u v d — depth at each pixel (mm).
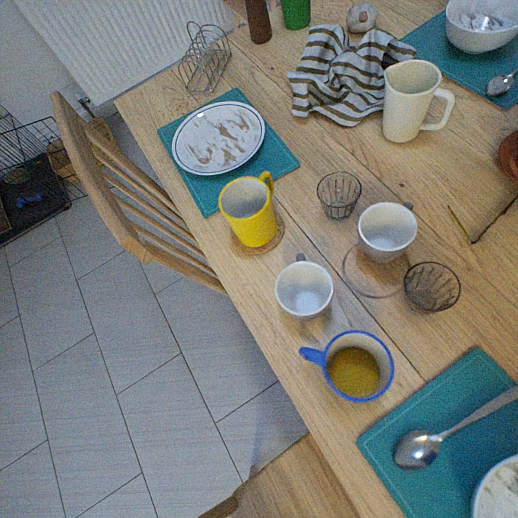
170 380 1273
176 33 1759
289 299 504
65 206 1765
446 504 385
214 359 1275
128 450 1195
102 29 1580
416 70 555
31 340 1461
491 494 371
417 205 557
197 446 1158
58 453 1237
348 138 643
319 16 819
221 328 1321
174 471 1139
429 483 396
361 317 497
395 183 582
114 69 1735
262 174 530
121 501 1131
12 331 1499
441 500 387
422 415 426
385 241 532
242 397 1198
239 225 504
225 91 768
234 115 705
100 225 1664
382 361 418
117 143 1877
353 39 760
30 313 1522
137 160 1809
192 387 1246
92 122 1829
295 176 629
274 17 852
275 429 1135
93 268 1561
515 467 369
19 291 1587
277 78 753
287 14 783
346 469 422
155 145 736
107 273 1536
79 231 1673
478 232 518
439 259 512
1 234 1748
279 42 806
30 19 1426
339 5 822
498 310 466
